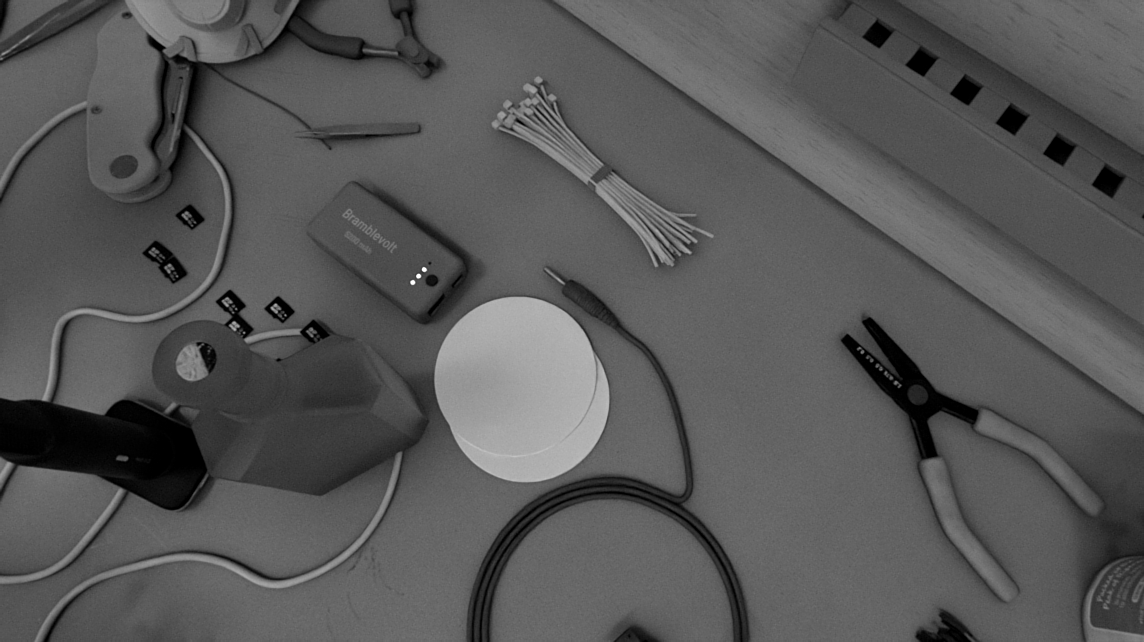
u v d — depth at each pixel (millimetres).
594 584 346
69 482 356
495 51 446
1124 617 320
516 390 373
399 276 373
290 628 337
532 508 354
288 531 351
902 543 356
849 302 397
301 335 383
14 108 425
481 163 420
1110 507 364
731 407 376
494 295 393
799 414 376
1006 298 340
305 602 340
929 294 400
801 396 379
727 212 413
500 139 426
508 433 366
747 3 308
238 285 392
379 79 437
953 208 319
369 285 389
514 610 341
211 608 339
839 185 361
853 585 349
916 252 360
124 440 313
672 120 433
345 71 439
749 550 353
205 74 436
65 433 276
